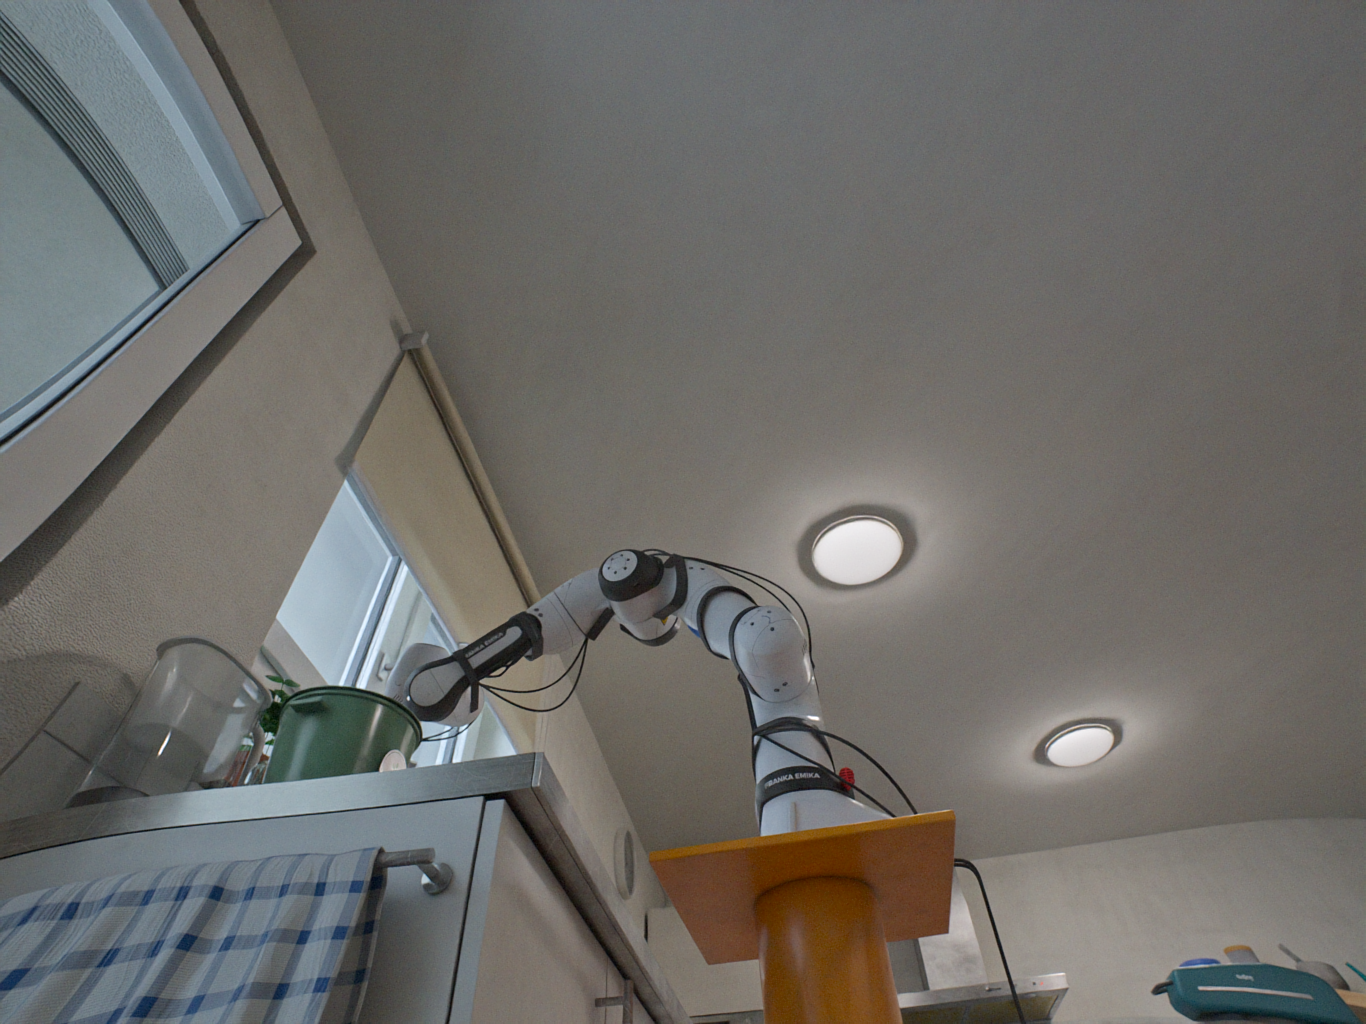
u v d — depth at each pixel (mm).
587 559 2612
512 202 1818
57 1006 550
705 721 3283
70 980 558
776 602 2796
